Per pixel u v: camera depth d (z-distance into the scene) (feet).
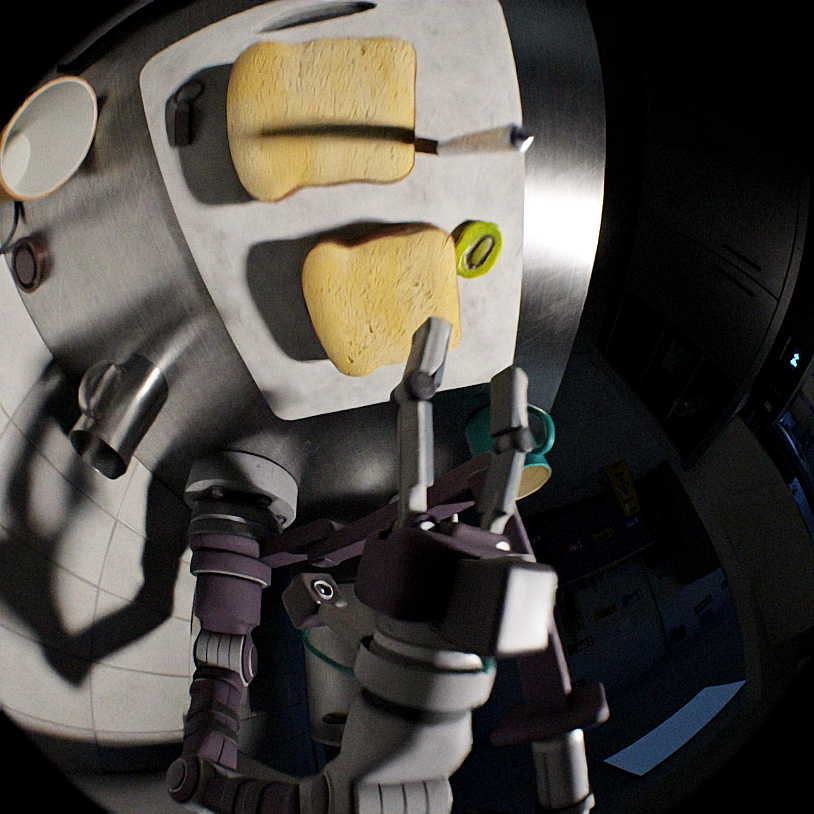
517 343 0.937
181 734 0.595
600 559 8.507
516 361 0.994
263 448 1.171
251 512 1.076
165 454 1.128
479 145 0.302
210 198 0.478
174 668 0.851
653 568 8.922
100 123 0.211
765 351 1.209
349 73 0.274
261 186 0.415
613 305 3.945
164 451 1.113
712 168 0.958
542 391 1.123
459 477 0.681
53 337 0.593
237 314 0.710
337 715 1.082
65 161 0.213
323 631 1.475
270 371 0.862
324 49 0.225
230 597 0.863
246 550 0.992
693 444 2.836
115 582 0.767
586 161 0.487
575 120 0.401
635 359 4.222
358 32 0.237
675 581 8.052
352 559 1.716
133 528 0.989
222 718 0.443
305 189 0.515
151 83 0.193
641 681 5.492
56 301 0.514
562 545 9.266
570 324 0.893
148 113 0.257
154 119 0.278
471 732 6.284
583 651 7.569
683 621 6.573
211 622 0.798
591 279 3.723
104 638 0.565
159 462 1.164
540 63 0.287
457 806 2.363
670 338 3.052
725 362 1.850
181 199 0.456
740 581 1.422
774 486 1.174
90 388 0.505
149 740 0.405
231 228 0.544
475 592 0.207
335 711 1.102
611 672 6.495
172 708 0.671
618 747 2.371
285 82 0.268
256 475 1.136
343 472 1.357
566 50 0.228
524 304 0.829
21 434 0.466
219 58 0.217
